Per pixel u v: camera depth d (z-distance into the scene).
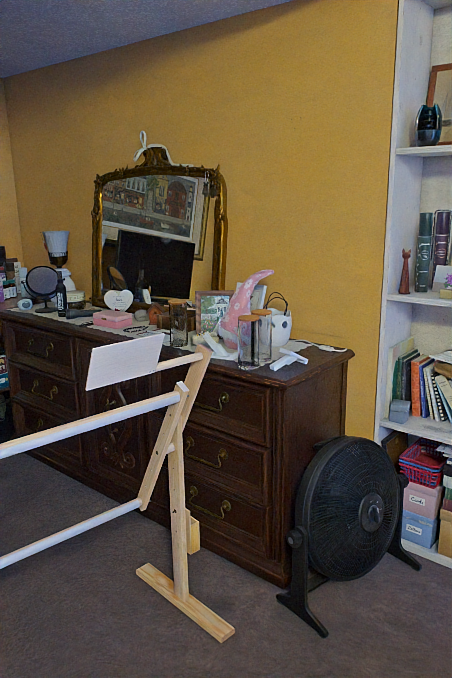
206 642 1.756
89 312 2.725
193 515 2.254
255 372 1.881
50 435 1.332
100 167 2.883
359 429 2.205
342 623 1.823
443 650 1.710
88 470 2.701
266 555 2.014
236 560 2.110
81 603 1.932
